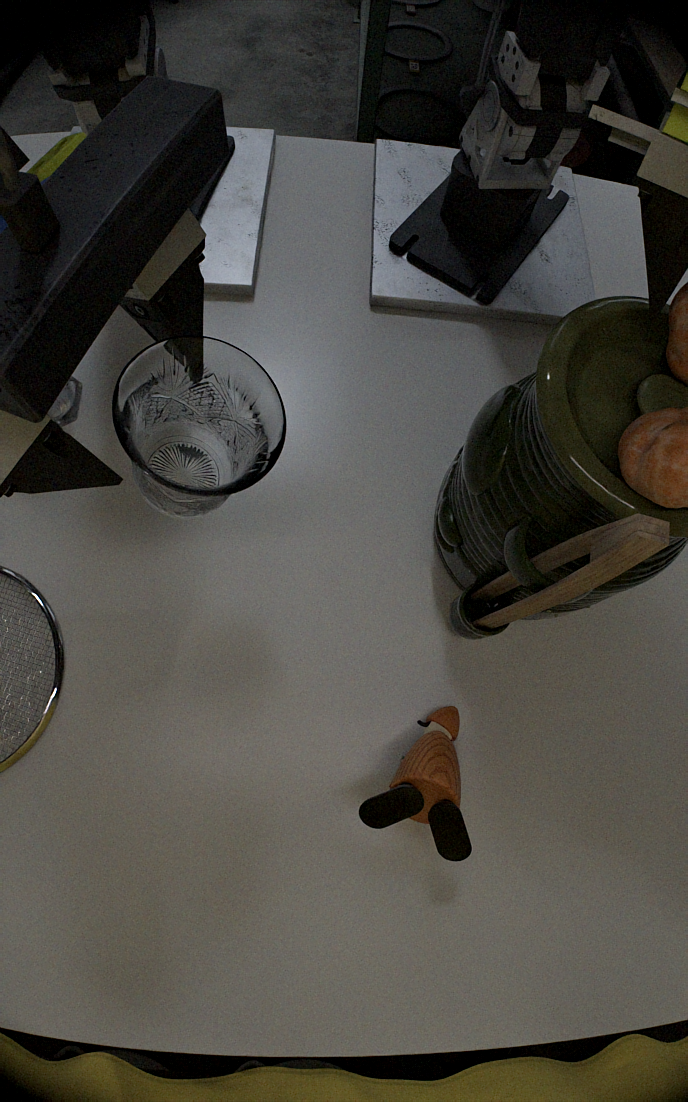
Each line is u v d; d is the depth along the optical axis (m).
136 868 0.401
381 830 0.427
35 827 0.400
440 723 0.427
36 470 0.226
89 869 0.397
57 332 0.140
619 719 0.469
